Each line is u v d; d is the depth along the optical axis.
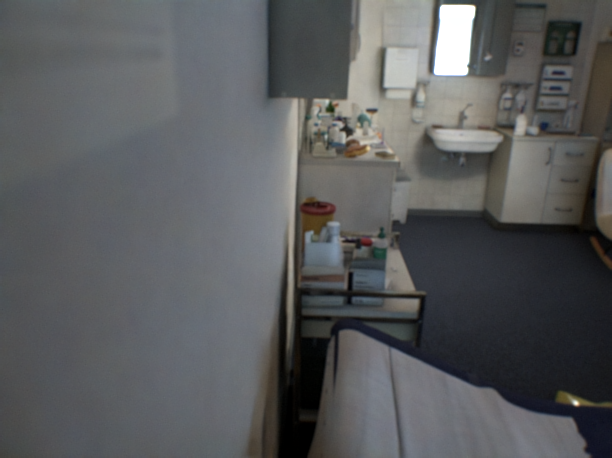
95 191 0.260
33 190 0.203
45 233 0.213
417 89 4.530
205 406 0.552
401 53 4.321
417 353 1.262
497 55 4.262
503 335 2.832
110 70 0.250
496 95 4.534
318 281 1.709
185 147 0.435
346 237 2.147
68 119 0.209
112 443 0.293
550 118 4.587
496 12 4.152
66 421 0.236
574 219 4.399
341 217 3.023
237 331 0.774
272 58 1.108
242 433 0.869
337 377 1.050
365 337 1.210
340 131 3.459
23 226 0.197
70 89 0.210
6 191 0.185
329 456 0.852
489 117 4.599
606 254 4.037
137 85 0.287
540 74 4.460
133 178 0.313
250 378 0.962
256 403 1.085
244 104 0.776
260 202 1.044
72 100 0.212
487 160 4.729
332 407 0.969
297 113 2.793
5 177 0.168
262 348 1.182
